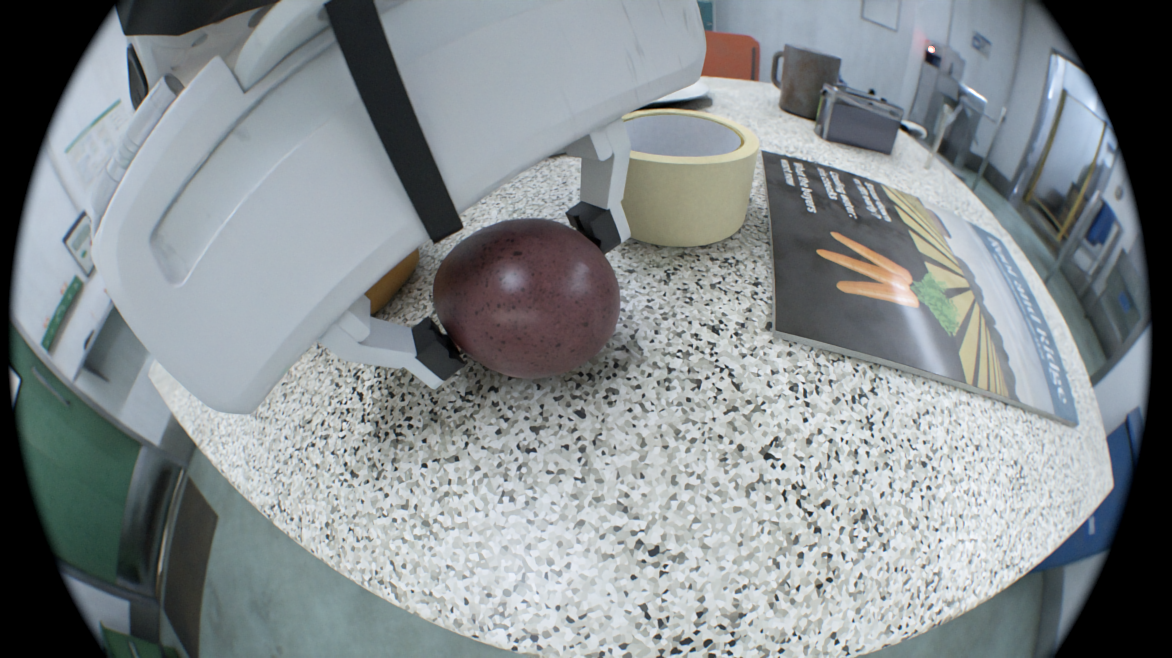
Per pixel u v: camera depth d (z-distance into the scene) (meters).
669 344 0.134
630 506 0.099
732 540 0.086
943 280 0.124
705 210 0.150
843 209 0.172
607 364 0.133
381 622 0.577
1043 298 0.095
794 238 0.158
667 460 0.106
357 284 0.069
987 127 1.282
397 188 0.063
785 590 0.072
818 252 0.149
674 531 0.091
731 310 0.140
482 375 0.138
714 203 0.147
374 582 0.087
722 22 1.904
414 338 0.105
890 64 1.537
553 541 0.095
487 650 0.543
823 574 0.071
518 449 0.116
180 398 0.165
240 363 0.057
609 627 0.076
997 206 1.343
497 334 0.093
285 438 0.129
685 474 0.102
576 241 0.099
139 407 0.626
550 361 0.100
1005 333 0.092
